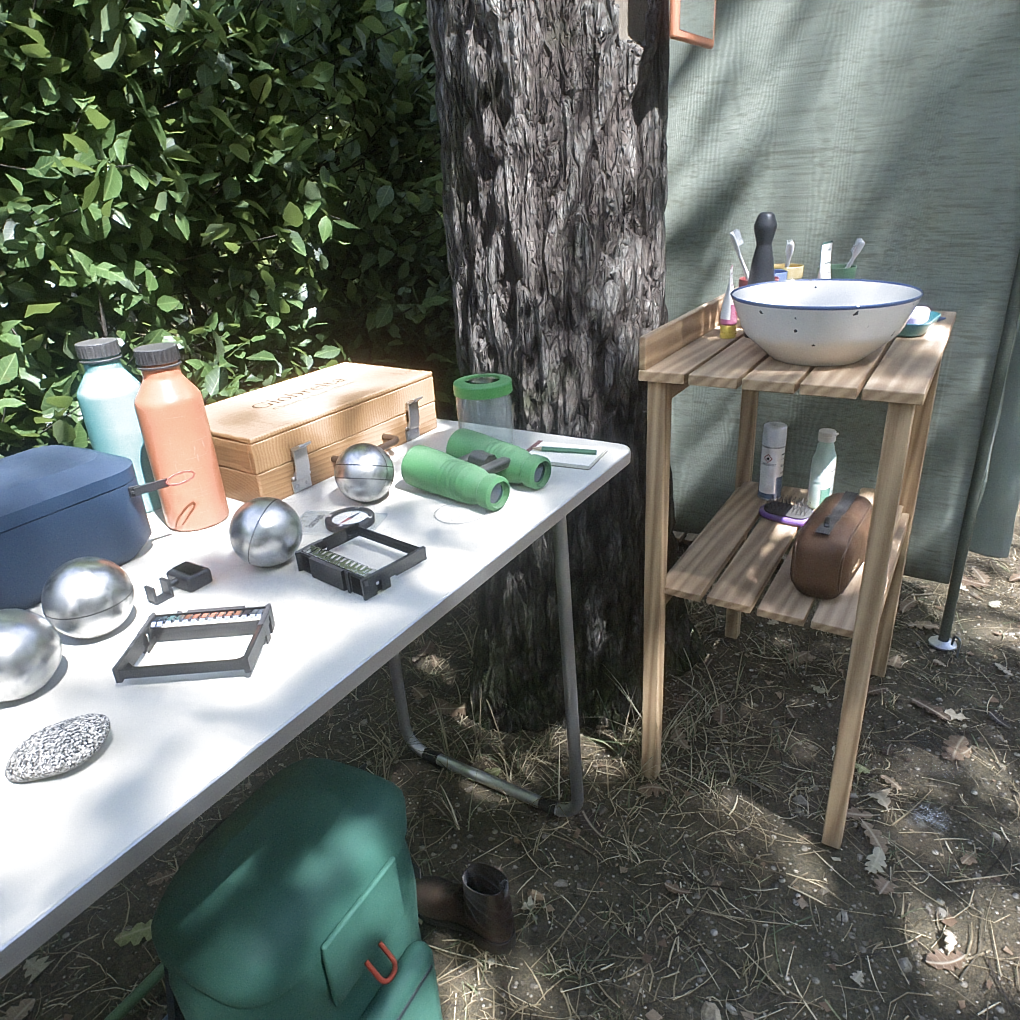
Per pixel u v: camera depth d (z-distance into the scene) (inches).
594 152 47.16
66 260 48.38
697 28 45.38
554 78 45.45
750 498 62.16
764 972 42.49
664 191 51.24
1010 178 54.12
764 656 69.68
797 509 57.10
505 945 44.00
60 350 51.26
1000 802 52.66
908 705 62.40
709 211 66.04
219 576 30.17
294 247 56.51
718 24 60.32
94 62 46.31
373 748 61.56
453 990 42.80
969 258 57.25
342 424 39.63
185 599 28.62
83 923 48.25
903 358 42.59
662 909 46.48
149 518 36.09
